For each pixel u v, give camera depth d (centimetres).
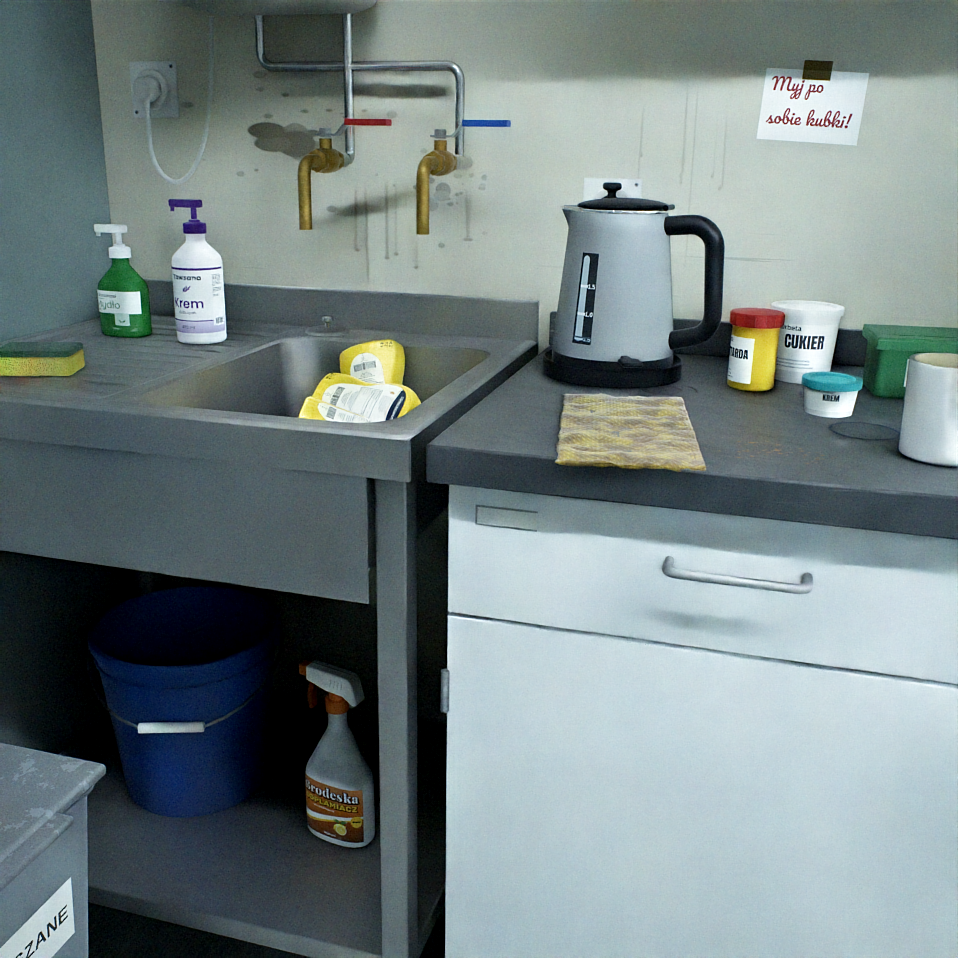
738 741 103.8
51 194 155.7
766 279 143.5
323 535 109.2
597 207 122.6
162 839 147.5
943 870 101.6
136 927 158.0
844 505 91.2
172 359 140.5
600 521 100.9
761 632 99.6
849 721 99.8
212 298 148.4
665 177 143.3
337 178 156.9
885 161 134.9
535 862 115.3
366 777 143.7
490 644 108.6
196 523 113.4
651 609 102.2
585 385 126.1
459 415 118.5
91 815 152.5
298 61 149.5
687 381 130.4
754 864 107.5
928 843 101.2
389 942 125.8
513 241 152.1
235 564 113.6
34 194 152.2
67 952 118.1
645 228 122.4
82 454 115.1
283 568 111.9
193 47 157.2
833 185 137.5
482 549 105.5
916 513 89.6
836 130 135.4
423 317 157.9
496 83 146.0
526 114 146.1
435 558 171.7
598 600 103.5
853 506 91.0
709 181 141.8
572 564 103.2
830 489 91.1
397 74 149.6
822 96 134.6
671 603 101.4
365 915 133.6
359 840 145.5
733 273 144.5
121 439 112.2
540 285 152.9
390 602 111.2
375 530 109.2
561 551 103.1
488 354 145.1
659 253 124.2
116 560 118.2
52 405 113.5
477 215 152.4
